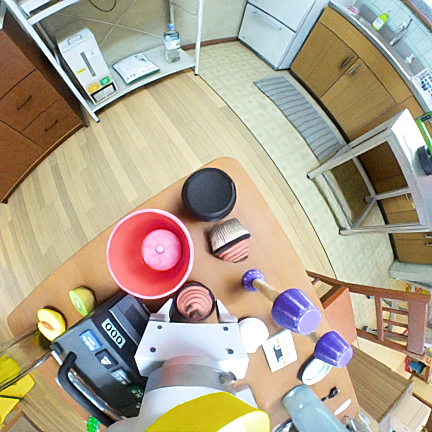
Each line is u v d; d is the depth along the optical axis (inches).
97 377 4.81
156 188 38.20
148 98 39.40
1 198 28.17
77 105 34.22
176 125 39.71
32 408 25.35
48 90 18.98
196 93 41.04
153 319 7.03
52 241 34.13
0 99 12.30
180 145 39.47
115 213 36.76
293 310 5.18
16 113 16.98
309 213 42.21
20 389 21.36
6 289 30.14
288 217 41.35
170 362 4.42
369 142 20.88
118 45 28.28
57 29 14.26
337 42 22.82
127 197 37.30
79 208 35.68
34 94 17.21
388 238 46.71
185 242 8.27
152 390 3.16
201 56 42.53
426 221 16.14
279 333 10.96
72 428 27.33
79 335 4.77
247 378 10.78
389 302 45.58
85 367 4.79
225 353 5.20
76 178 35.94
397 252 42.97
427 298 10.07
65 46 14.34
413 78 14.00
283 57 38.04
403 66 17.96
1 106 13.27
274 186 41.46
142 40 30.74
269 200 41.03
